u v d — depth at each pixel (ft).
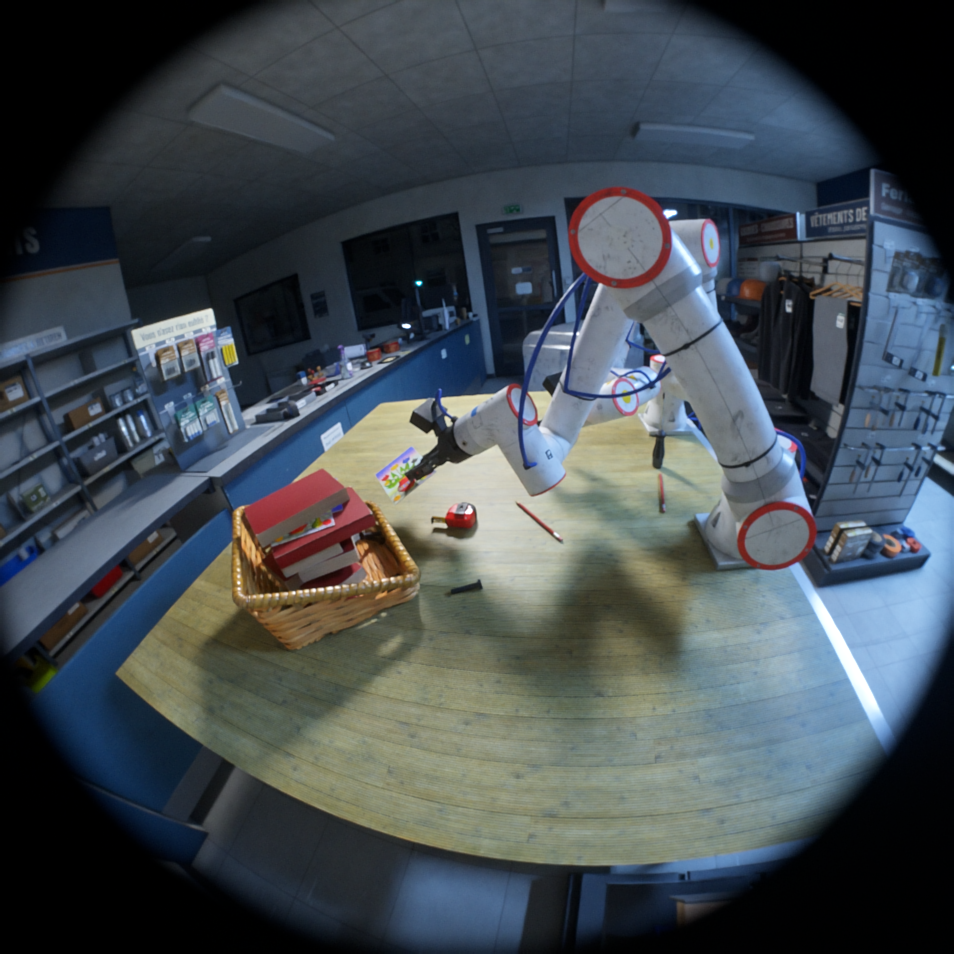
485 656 1.551
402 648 1.640
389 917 1.444
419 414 2.166
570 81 5.081
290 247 15.011
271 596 1.409
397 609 1.885
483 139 8.546
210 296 17.273
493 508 2.658
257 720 1.232
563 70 4.639
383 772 1.050
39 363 4.070
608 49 3.719
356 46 3.311
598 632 1.564
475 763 1.074
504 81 5.152
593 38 3.441
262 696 1.360
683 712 1.080
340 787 0.979
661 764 0.914
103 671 1.620
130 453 6.010
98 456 5.213
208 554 3.040
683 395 3.014
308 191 10.156
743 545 1.250
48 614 1.334
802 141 5.300
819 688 0.900
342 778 1.016
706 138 6.754
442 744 1.162
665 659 1.334
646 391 2.290
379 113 5.967
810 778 0.617
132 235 7.017
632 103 5.807
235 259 15.782
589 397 1.855
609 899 0.857
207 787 2.383
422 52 3.838
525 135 8.372
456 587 1.995
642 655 1.388
